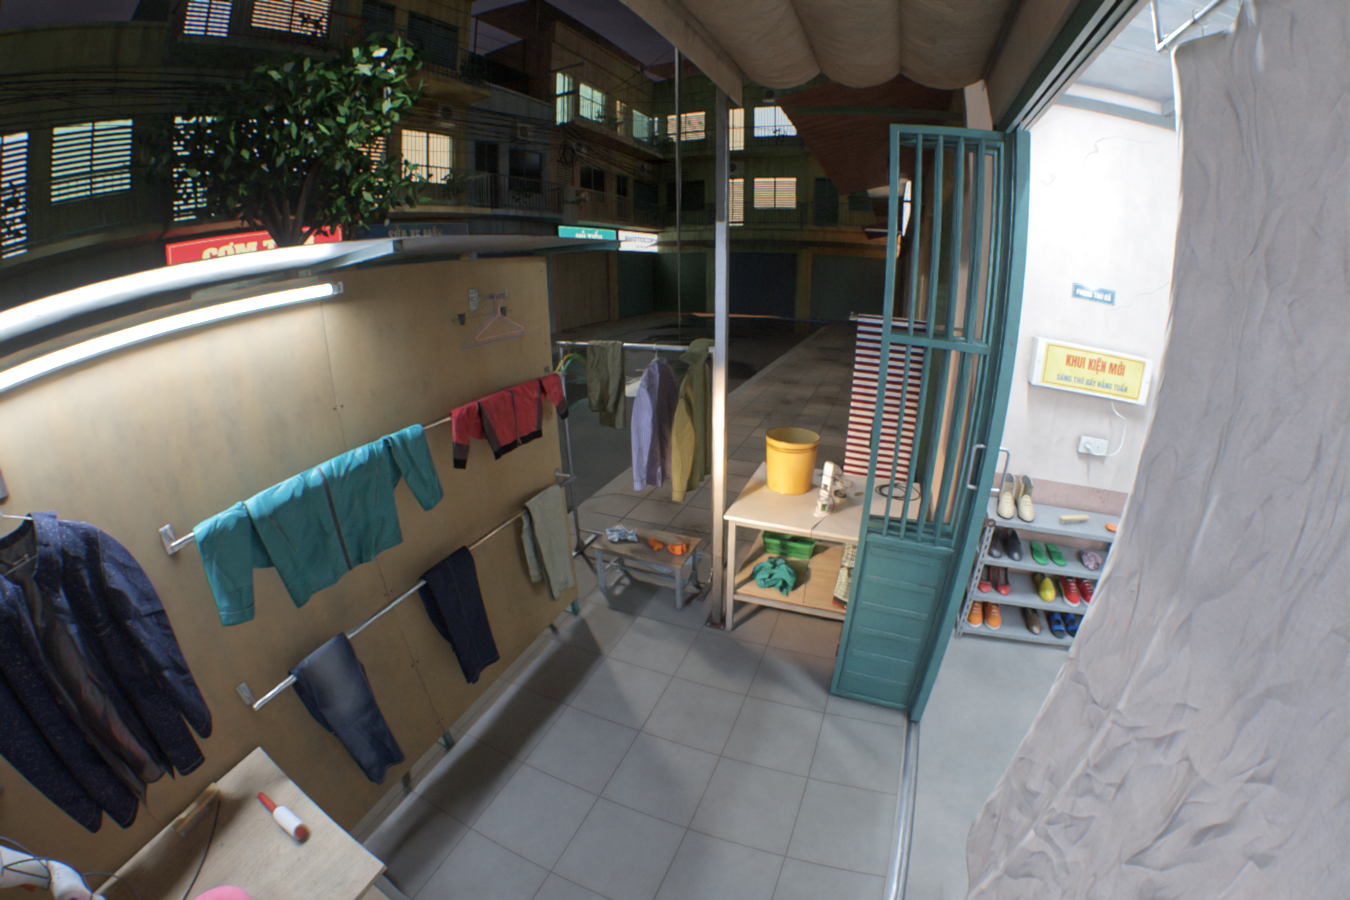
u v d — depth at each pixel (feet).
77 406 1.872
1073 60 2.324
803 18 3.876
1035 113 3.571
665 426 10.260
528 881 4.769
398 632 5.548
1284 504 1.272
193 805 2.545
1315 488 1.083
